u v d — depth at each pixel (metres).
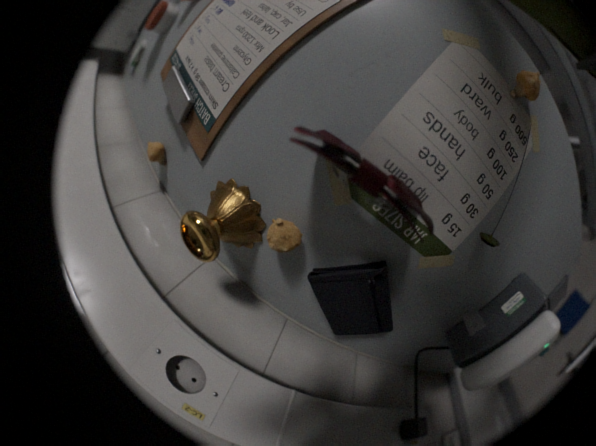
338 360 0.192
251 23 0.114
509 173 0.133
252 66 0.128
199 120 0.147
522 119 0.116
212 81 0.134
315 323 0.211
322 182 0.156
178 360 0.052
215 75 0.132
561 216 0.131
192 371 0.053
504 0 0.069
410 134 0.138
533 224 0.141
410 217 0.155
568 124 0.526
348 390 0.145
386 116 0.136
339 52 0.125
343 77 0.131
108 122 0.099
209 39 0.119
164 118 0.156
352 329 0.179
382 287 0.155
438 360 0.233
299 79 0.135
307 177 0.156
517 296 0.133
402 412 0.104
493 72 0.109
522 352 0.067
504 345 0.097
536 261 0.153
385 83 0.129
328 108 0.139
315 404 0.088
